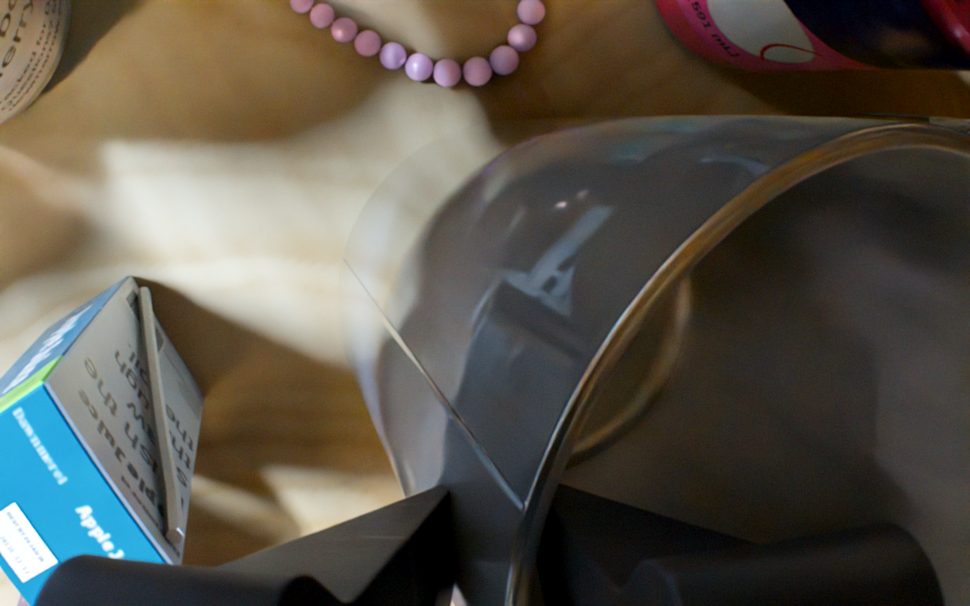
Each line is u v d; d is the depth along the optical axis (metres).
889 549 0.050
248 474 0.269
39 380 0.136
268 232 0.254
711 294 0.260
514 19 0.260
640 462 0.260
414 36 0.253
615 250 0.096
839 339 0.198
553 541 0.099
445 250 0.153
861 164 0.137
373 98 0.254
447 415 0.120
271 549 0.083
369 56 0.250
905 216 0.146
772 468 0.214
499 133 0.206
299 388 0.267
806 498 0.197
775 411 0.222
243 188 0.249
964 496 0.151
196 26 0.233
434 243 0.162
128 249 0.242
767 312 0.229
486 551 0.096
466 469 0.108
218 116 0.242
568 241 0.109
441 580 0.106
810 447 0.204
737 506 0.215
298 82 0.246
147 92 0.234
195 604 0.050
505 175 0.157
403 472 0.153
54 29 0.193
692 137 0.115
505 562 0.090
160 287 0.248
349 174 0.257
